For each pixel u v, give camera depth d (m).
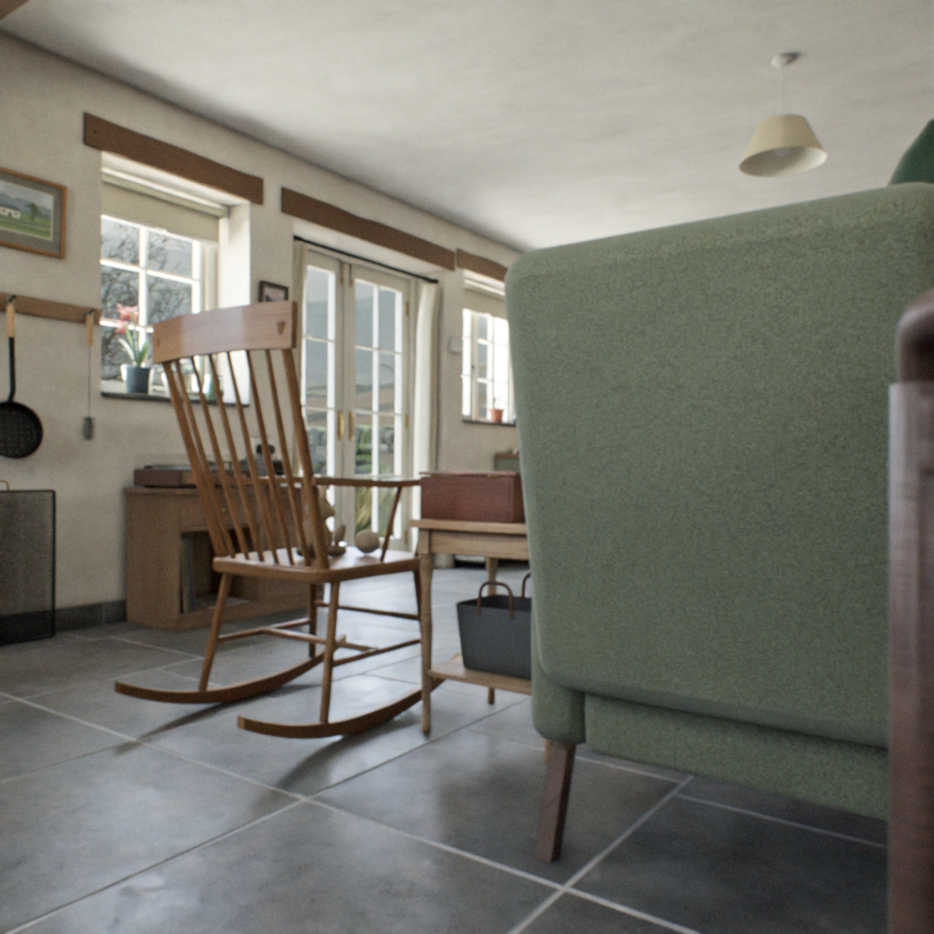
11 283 3.197
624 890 1.326
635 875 1.375
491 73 3.479
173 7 2.993
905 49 3.267
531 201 5.141
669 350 1.202
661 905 1.281
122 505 3.587
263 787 1.745
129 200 3.813
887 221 1.010
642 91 3.638
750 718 1.244
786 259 1.086
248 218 4.157
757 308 1.119
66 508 3.381
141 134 3.639
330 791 1.725
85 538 3.449
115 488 3.560
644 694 1.340
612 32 3.148
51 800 1.673
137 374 3.684
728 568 1.213
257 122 3.985
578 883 1.348
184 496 3.406
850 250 1.040
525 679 2.013
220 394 2.092
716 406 1.177
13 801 1.667
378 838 1.508
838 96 3.679
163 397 3.730
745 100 3.722
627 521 1.295
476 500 2.008
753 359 1.135
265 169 4.242
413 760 1.910
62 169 3.362
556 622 1.410
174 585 3.382
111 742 2.024
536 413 1.354
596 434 1.297
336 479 2.023
